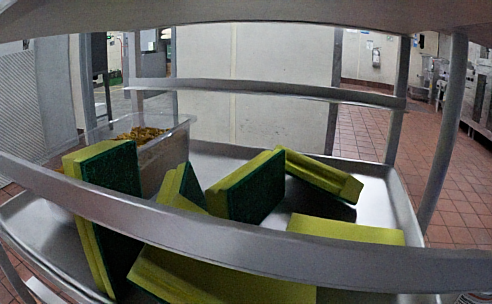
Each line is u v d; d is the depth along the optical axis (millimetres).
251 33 1443
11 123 1375
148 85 637
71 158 199
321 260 105
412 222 346
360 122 3019
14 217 336
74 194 143
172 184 324
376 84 6259
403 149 2235
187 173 344
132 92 662
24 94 1451
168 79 615
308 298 210
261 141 1666
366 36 5901
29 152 1575
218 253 120
